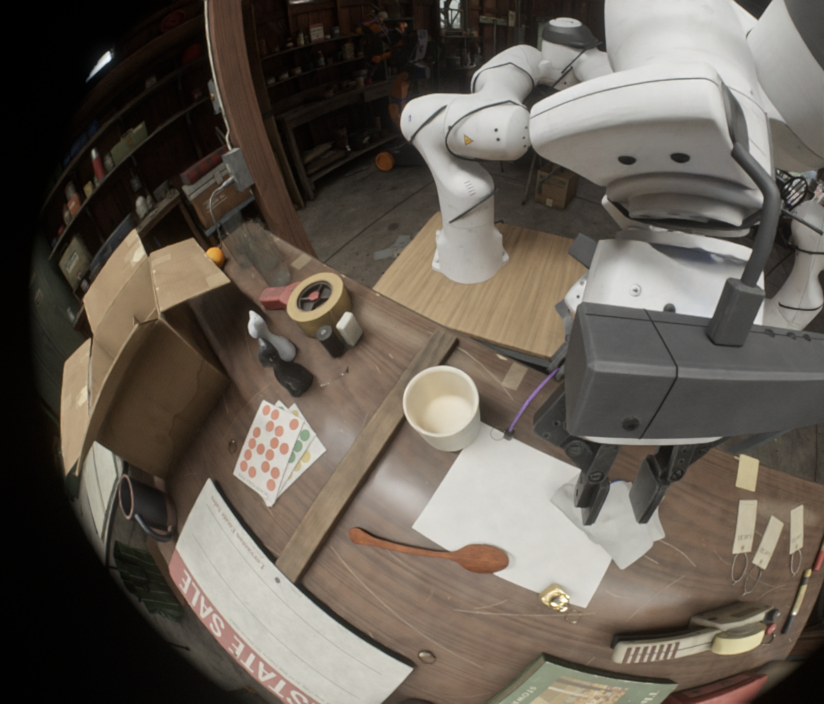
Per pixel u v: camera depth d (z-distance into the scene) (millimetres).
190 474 245
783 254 1956
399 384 379
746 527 230
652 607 189
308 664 93
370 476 312
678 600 187
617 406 61
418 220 1943
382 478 312
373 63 2033
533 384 404
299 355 420
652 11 68
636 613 188
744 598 149
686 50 69
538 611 207
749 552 202
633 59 89
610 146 71
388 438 332
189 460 260
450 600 216
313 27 1461
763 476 277
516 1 3728
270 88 1648
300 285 450
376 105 2755
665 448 149
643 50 83
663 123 51
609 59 112
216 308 480
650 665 119
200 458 270
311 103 1847
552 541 267
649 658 107
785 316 416
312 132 2313
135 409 169
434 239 754
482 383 404
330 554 235
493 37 3973
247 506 248
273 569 185
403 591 218
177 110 896
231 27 231
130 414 157
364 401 379
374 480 309
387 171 2533
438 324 468
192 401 290
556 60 449
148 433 190
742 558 200
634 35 82
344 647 134
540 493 307
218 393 346
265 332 352
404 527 274
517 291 637
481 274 642
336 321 434
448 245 600
